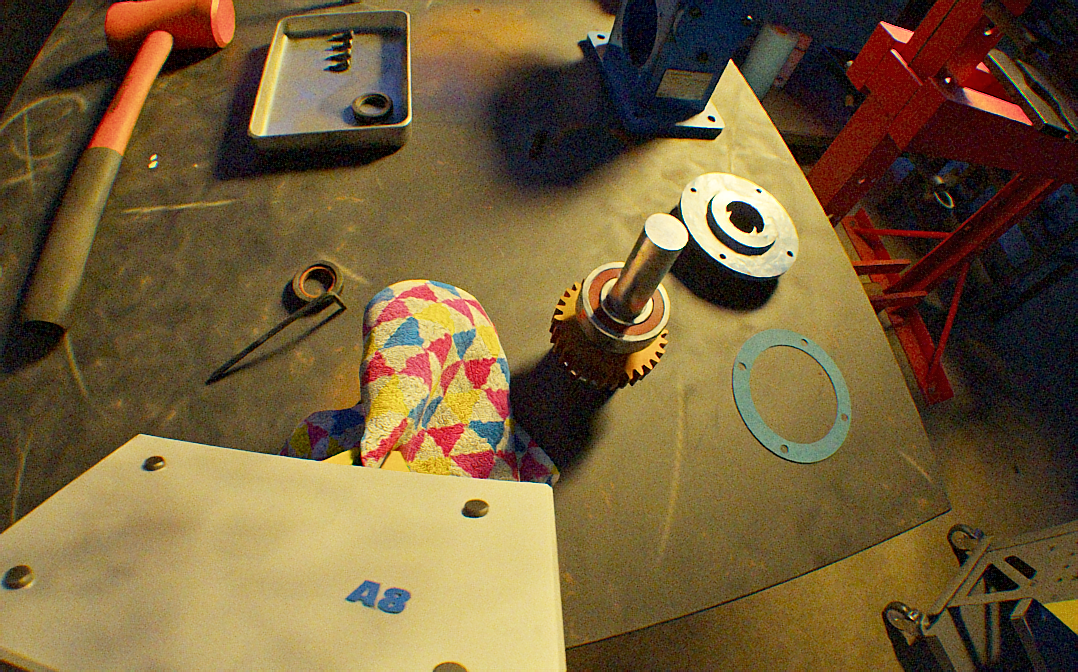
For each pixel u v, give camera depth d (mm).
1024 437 1523
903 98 682
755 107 482
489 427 261
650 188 399
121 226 304
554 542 119
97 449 243
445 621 90
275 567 95
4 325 256
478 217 357
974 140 706
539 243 356
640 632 1066
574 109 425
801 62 1813
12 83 1399
